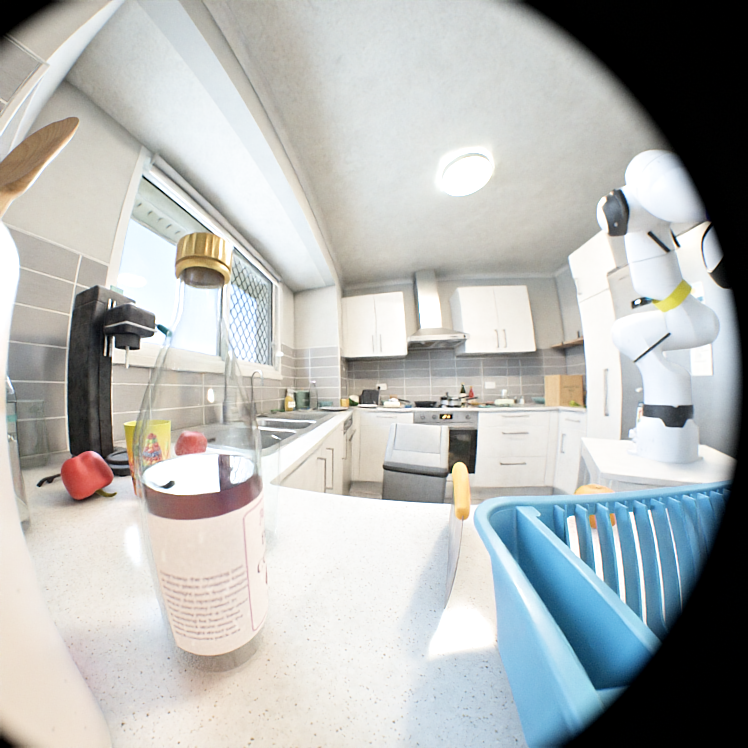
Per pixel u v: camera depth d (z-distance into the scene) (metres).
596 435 0.936
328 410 1.786
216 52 0.358
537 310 1.796
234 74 0.456
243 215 1.170
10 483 0.050
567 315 1.585
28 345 0.414
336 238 1.750
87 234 0.528
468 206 1.173
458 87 0.483
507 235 1.352
